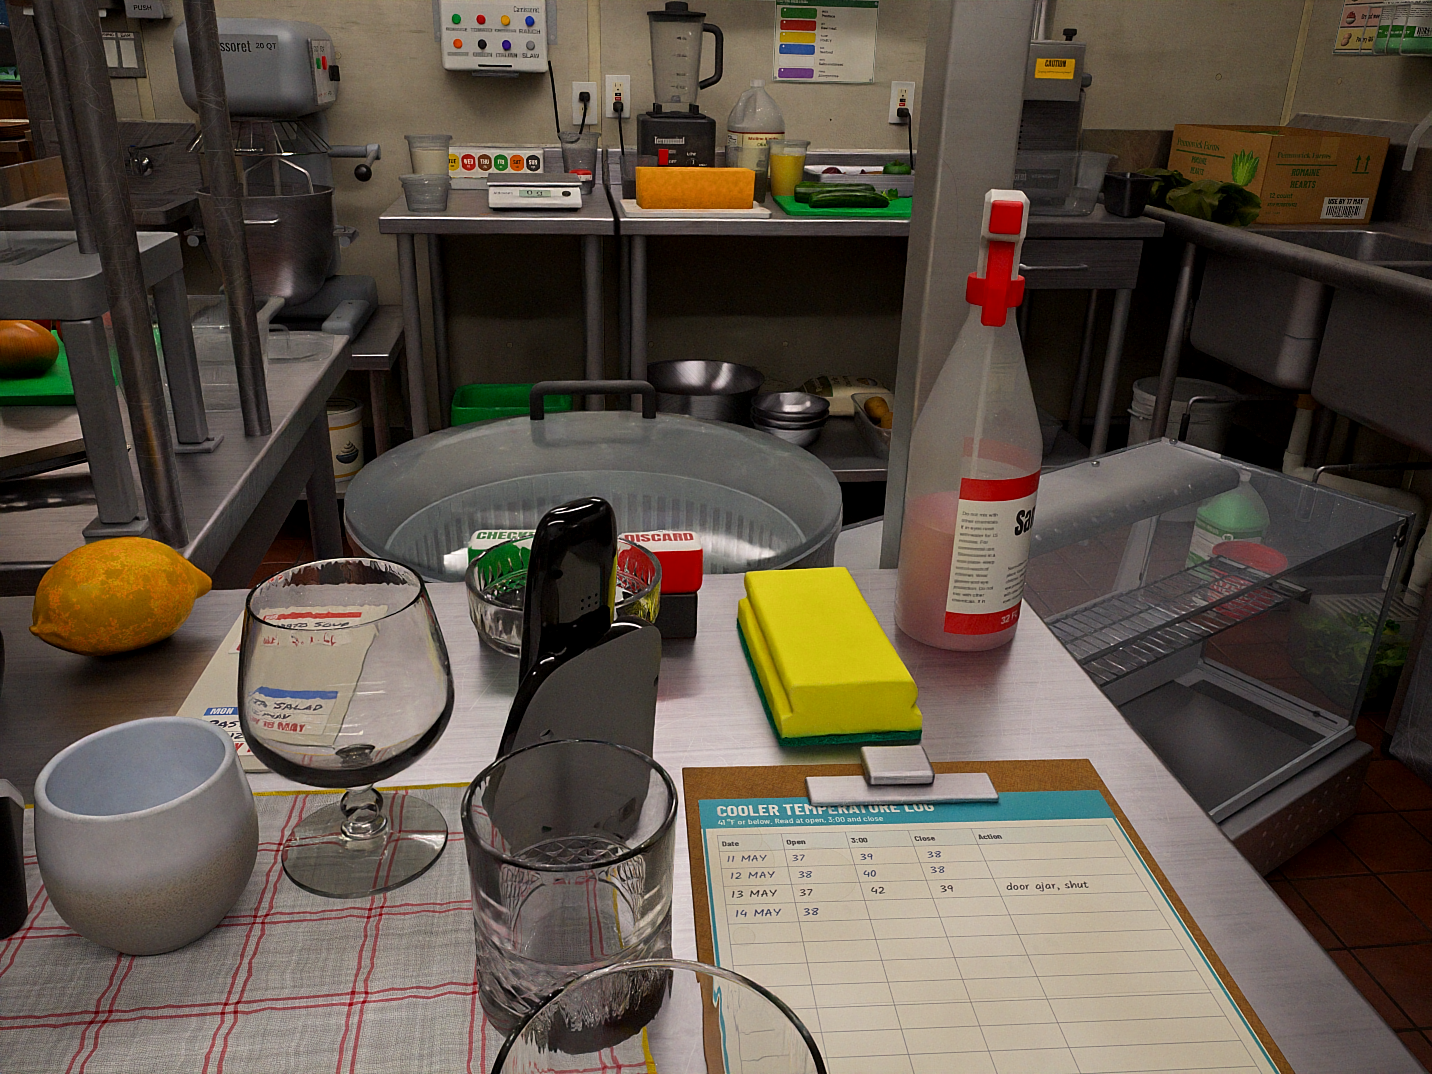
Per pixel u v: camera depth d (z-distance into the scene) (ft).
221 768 1.544
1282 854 6.210
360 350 9.333
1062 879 1.757
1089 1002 1.529
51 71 2.809
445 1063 1.423
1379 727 7.734
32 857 1.762
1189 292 9.687
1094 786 1.992
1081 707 2.253
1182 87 11.214
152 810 1.458
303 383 4.261
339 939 1.616
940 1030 1.478
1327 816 6.437
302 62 8.698
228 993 1.519
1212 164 10.355
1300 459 9.392
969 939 1.633
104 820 1.439
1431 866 6.386
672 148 9.795
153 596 2.279
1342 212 9.816
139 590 2.262
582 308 11.115
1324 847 6.520
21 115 27.412
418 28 10.167
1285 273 8.334
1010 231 2.043
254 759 2.011
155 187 10.339
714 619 2.565
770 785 1.972
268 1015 1.487
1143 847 1.840
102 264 2.570
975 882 1.746
